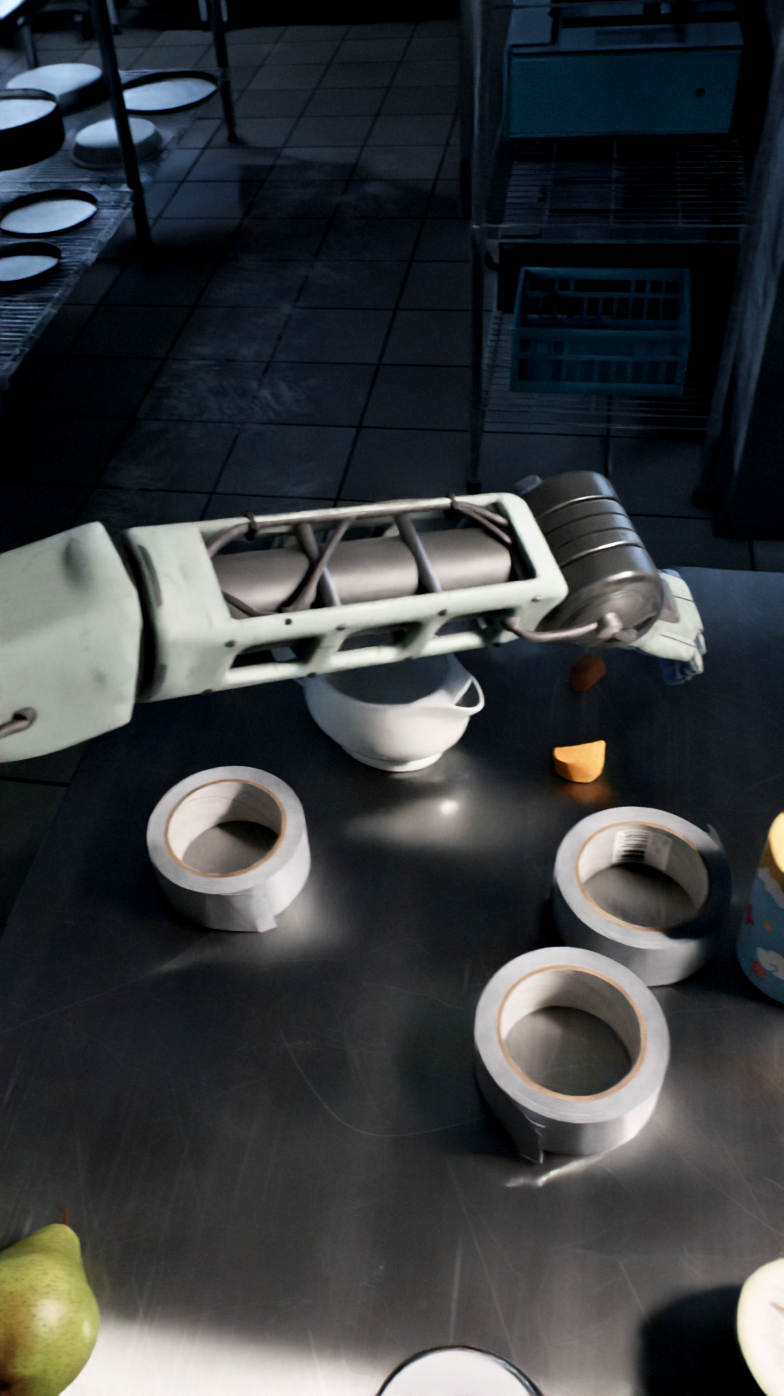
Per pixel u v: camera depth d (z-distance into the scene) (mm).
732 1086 677
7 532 2655
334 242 3580
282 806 800
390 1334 601
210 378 3063
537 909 775
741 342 2419
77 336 3302
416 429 2805
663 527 2452
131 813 866
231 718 927
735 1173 642
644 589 652
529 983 695
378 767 872
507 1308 605
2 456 2886
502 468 2656
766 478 2287
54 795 2074
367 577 594
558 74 2331
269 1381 591
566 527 648
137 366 3145
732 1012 710
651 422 2732
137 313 3365
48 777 2106
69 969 775
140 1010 748
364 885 801
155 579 533
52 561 539
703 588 985
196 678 570
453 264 3402
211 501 2668
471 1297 610
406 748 829
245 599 565
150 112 3778
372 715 815
